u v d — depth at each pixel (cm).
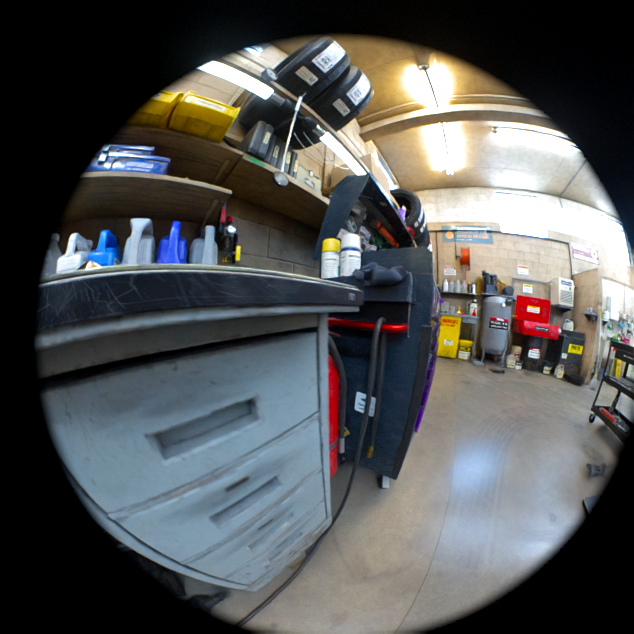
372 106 92.9
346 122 43.1
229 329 13.3
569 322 141.0
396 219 86.5
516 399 124.8
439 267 316.8
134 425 6.0
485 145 97.8
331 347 36.2
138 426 6.3
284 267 97.3
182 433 10.8
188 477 9.1
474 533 28.4
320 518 31.5
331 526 45.1
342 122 42.8
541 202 124.1
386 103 83.7
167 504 6.2
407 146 165.5
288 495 21.1
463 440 92.4
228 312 8.8
